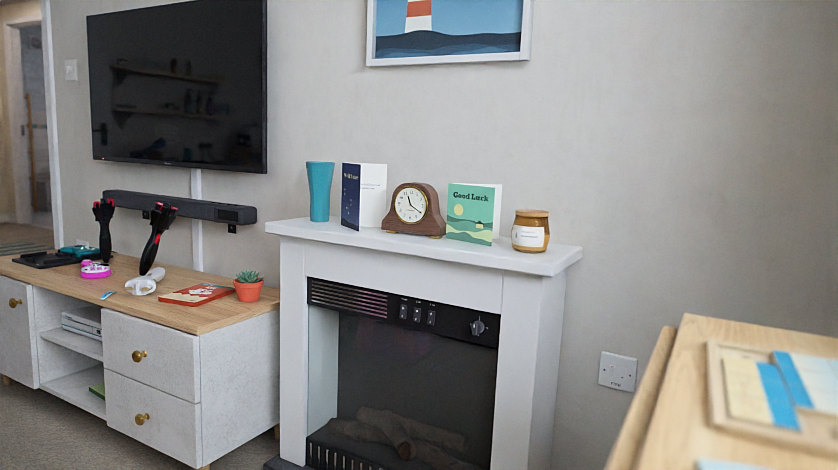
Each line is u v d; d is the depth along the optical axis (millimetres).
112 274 1896
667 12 1195
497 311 1229
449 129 1489
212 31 1789
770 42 1109
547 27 1327
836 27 1053
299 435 1587
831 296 1107
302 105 1734
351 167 1445
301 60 1715
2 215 5754
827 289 1109
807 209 1111
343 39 1627
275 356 1676
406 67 1533
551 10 1318
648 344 1296
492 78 1412
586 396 1385
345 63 1633
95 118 2169
